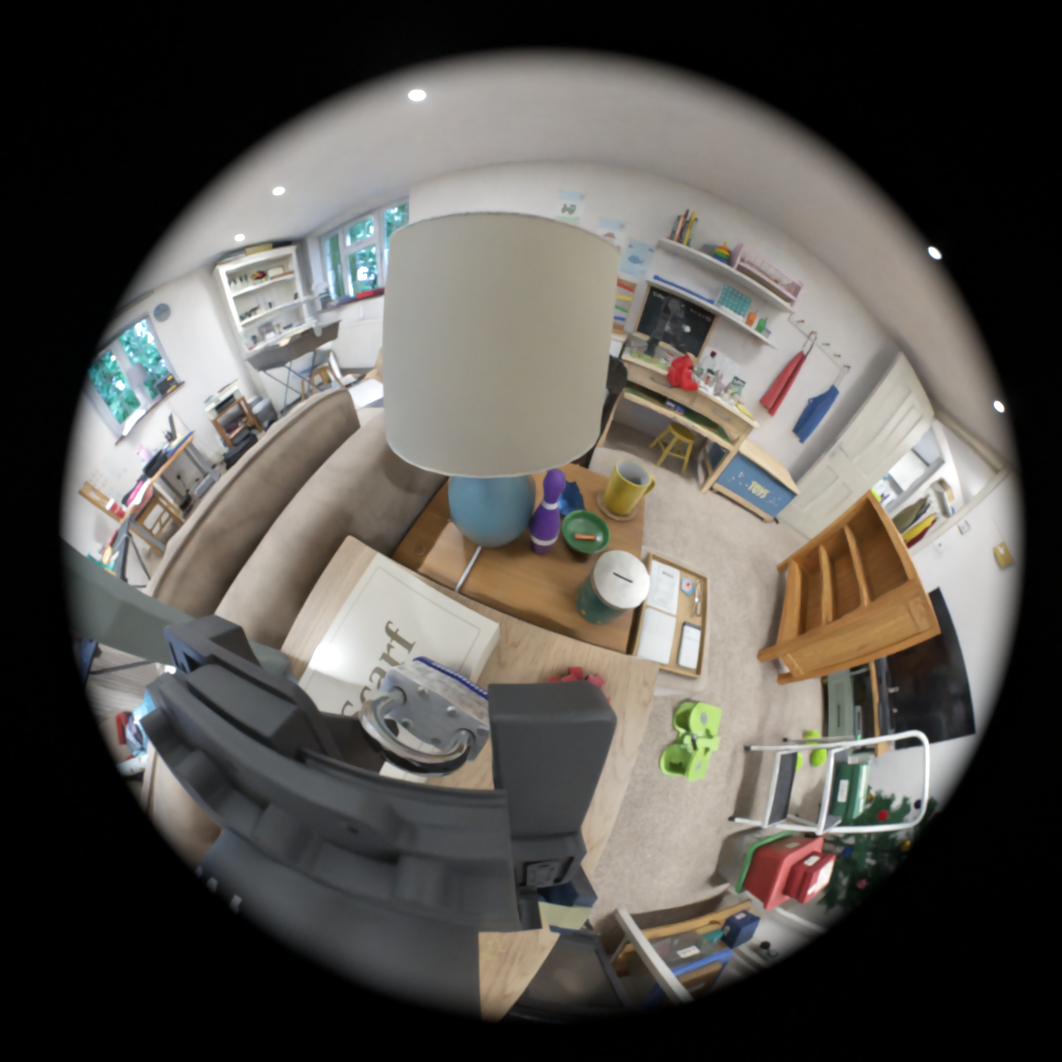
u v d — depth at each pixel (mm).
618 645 378
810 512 1527
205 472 967
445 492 502
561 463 217
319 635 195
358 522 313
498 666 225
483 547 435
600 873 354
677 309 829
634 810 545
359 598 179
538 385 151
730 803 502
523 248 76
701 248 658
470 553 434
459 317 105
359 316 1568
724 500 1694
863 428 728
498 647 236
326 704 120
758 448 1505
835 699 659
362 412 581
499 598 397
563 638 251
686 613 683
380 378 1725
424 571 400
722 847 348
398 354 128
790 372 943
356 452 303
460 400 148
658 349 1395
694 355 1302
